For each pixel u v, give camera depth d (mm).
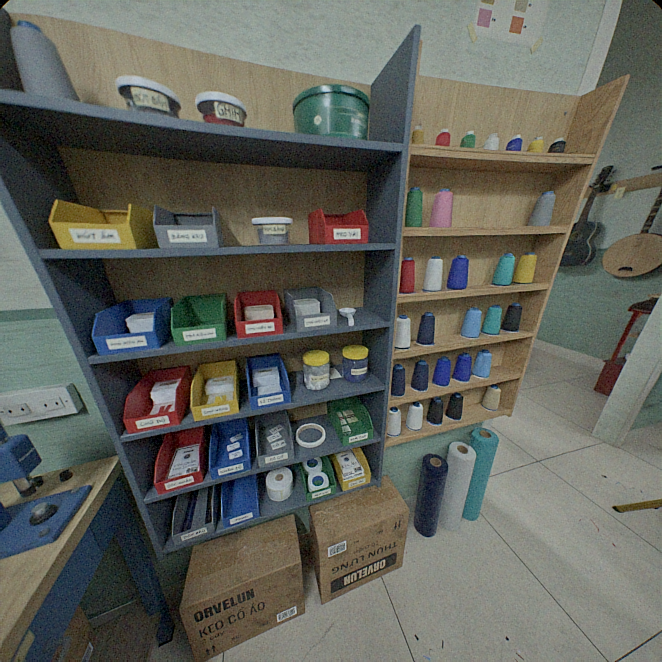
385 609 961
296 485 830
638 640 917
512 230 741
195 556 868
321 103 447
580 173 765
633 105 2246
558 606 985
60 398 605
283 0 510
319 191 632
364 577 1001
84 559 541
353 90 447
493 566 1081
